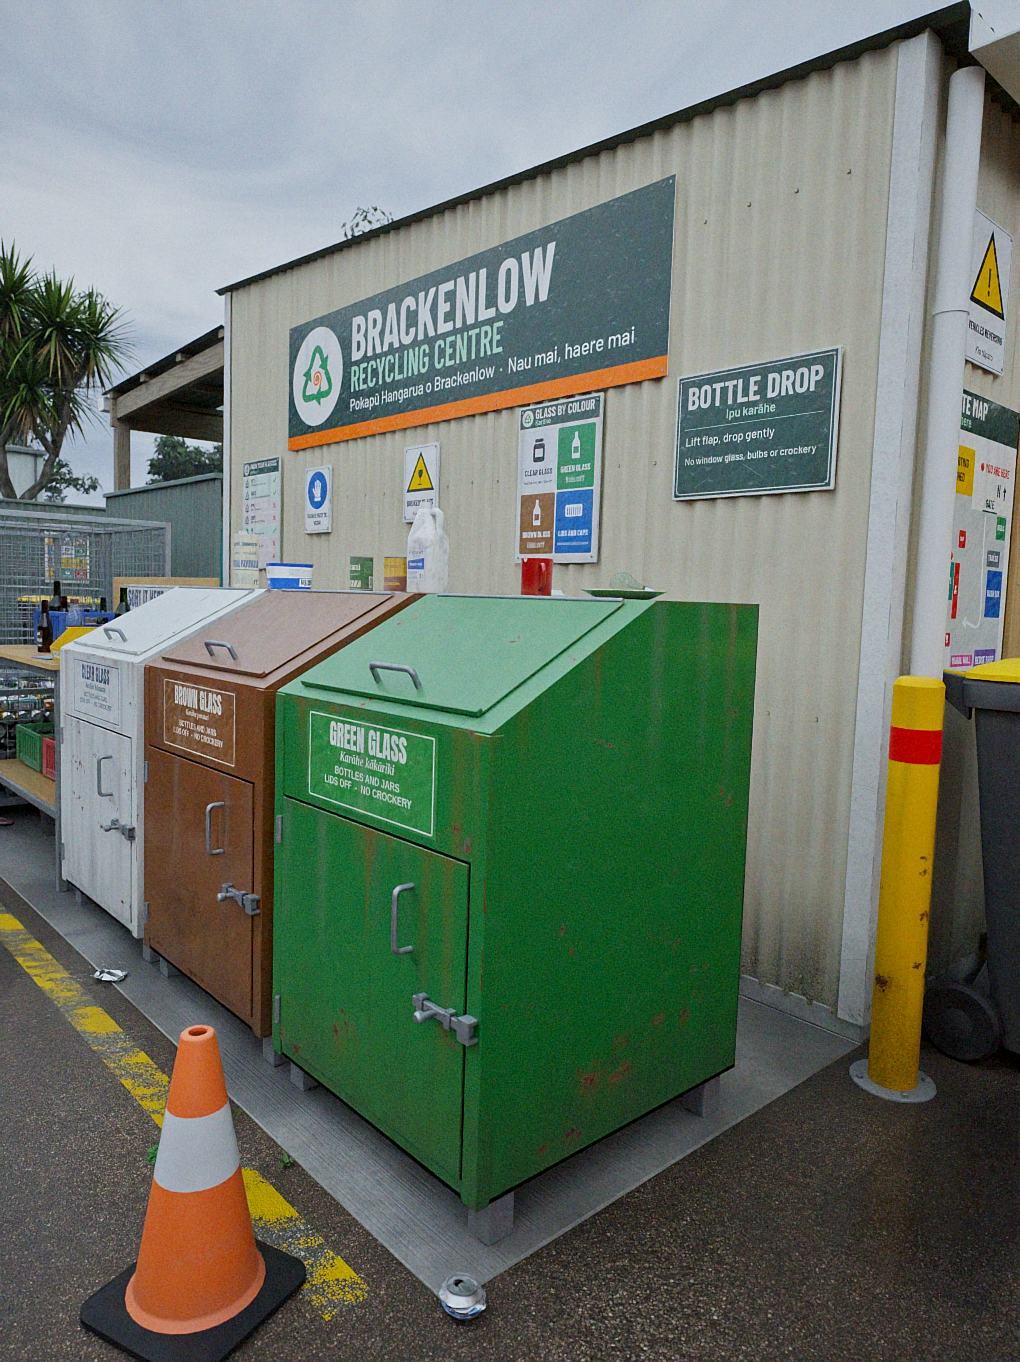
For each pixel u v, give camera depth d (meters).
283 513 4.687
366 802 1.792
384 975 1.754
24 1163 1.812
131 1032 2.358
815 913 2.509
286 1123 1.976
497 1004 1.569
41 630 3.880
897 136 2.269
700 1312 1.485
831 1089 2.187
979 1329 1.469
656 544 2.878
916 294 2.275
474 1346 1.404
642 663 1.756
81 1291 1.488
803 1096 2.152
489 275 3.410
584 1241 1.641
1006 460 2.740
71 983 2.635
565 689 1.618
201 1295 1.395
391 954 1.734
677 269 2.795
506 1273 1.558
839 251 2.409
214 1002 2.544
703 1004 1.993
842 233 2.404
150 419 6.620
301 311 4.458
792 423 2.500
